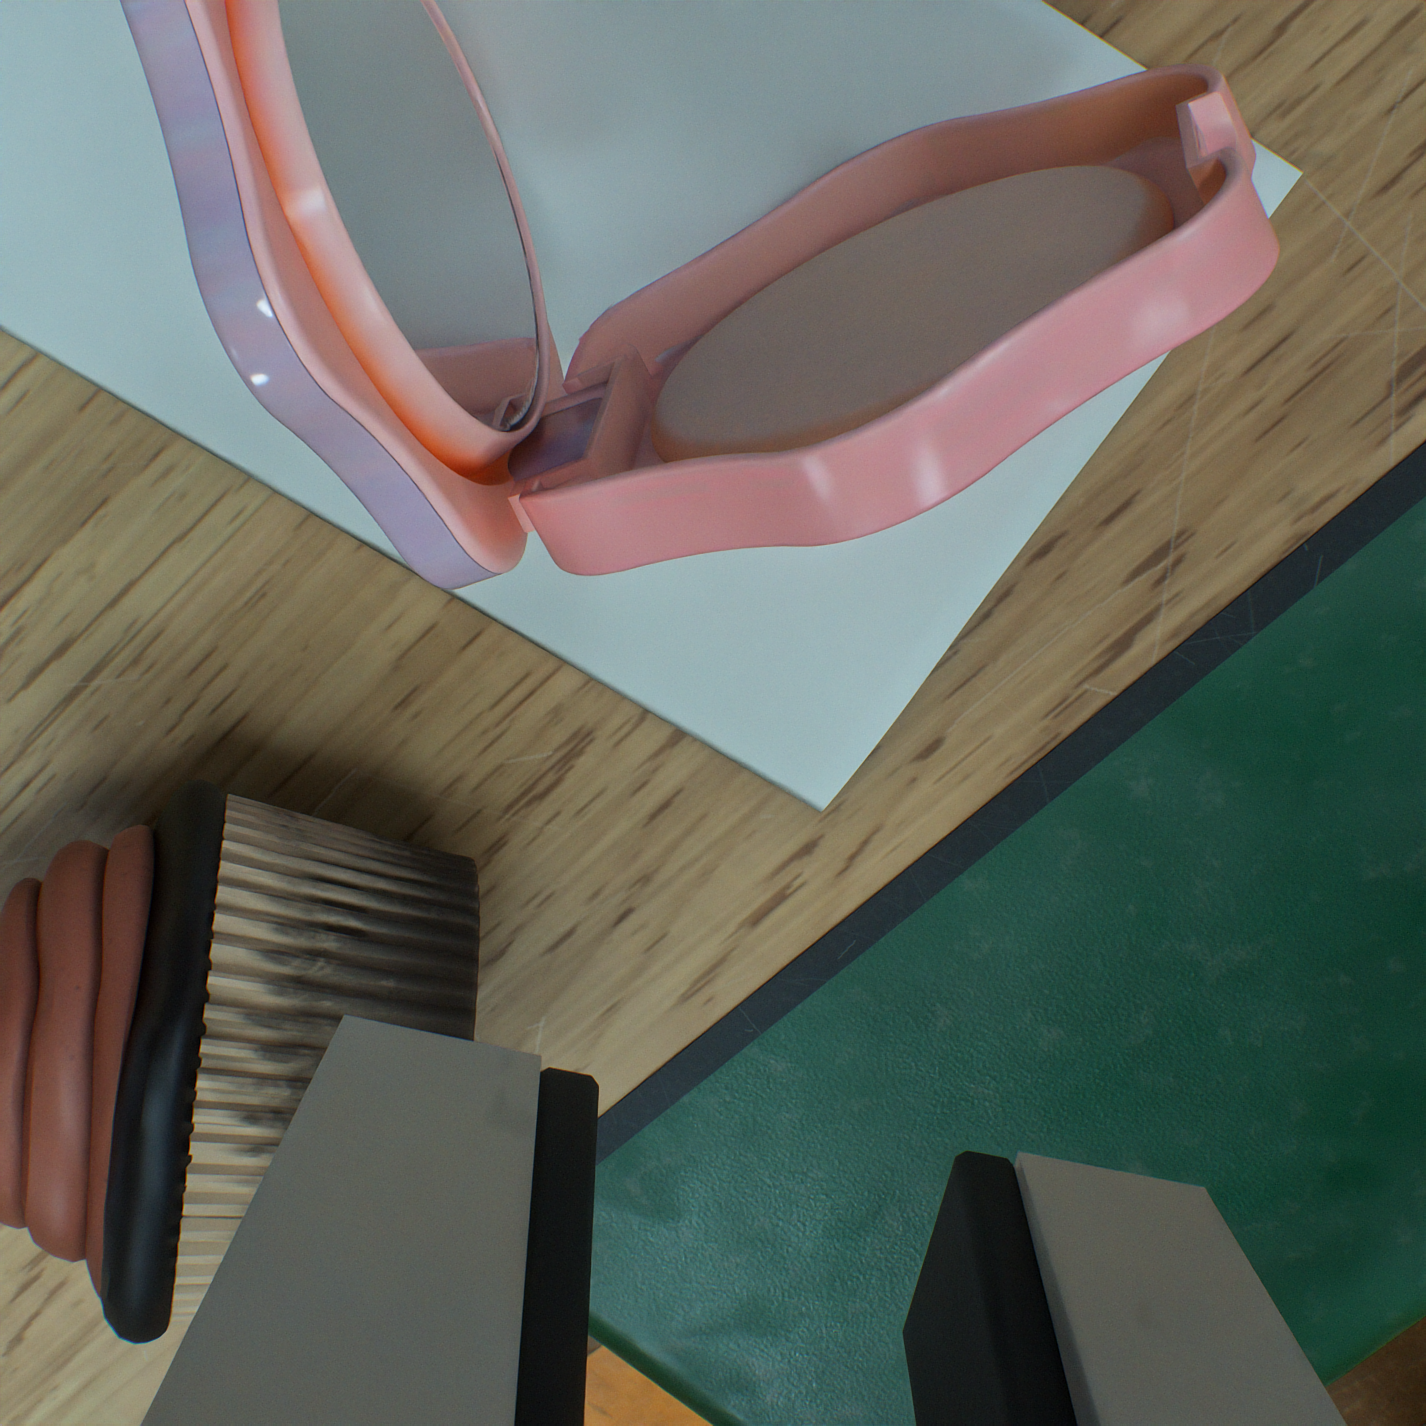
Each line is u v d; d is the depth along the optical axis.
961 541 0.320
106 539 0.332
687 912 0.348
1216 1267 0.086
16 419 0.326
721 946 0.350
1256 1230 0.712
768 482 0.236
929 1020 0.692
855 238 0.290
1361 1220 0.707
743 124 0.300
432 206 0.264
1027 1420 0.076
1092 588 0.322
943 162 0.297
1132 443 0.313
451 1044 0.089
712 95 0.299
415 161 0.264
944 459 0.231
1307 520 0.315
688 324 0.296
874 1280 0.732
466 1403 0.068
